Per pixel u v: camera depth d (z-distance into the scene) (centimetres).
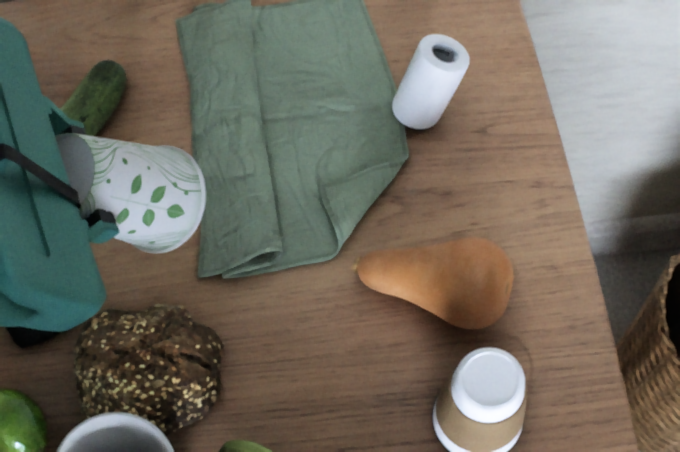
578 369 61.4
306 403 60.6
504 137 71.6
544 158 70.5
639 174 131.1
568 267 65.5
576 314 63.5
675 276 124.1
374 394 60.8
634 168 129.2
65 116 51.9
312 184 69.5
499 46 76.6
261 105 73.6
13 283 39.4
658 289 112.4
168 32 78.2
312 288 65.1
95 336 60.3
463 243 60.0
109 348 59.1
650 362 116.4
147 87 75.0
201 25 77.3
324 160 70.6
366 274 63.0
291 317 63.9
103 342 59.7
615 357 61.8
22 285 39.6
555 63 103.6
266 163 69.3
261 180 67.9
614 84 108.6
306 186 69.4
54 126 51.8
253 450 55.0
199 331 61.6
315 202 68.7
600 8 94.8
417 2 79.4
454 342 62.7
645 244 151.9
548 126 72.1
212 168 69.3
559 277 65.1
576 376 61.1
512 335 62.8
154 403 57.3
